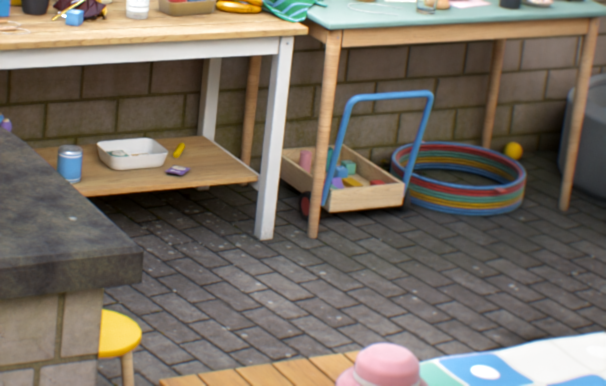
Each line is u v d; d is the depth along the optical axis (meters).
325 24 5.439
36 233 2.492
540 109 6.659
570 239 5.857
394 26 5.570
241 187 6.065
